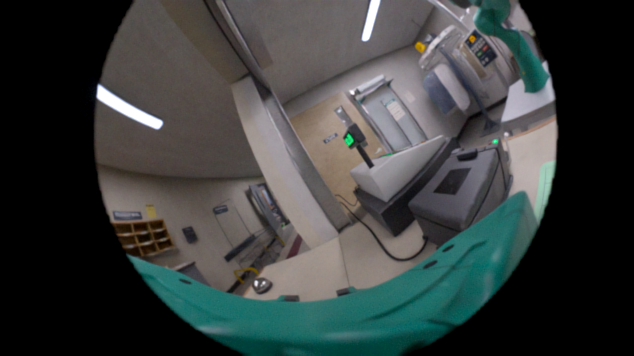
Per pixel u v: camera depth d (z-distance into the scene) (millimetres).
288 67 1527
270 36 1015
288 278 303
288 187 561
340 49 1731
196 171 1945
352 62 2197
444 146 358
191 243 1030
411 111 2119
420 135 1985
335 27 1314
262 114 650
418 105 2153
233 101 1410
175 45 446
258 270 1704
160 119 701
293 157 644
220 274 1055
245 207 3285
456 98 1238
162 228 642
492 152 114
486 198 91
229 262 1462
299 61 1541
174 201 1208
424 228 190
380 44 2077
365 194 520
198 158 1720
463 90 1285
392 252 238
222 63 551
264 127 632
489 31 142
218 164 2372
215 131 1582
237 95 684
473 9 686
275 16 855
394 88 2234
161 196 964
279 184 564
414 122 2066
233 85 704
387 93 2180
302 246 2285
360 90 1948
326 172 1703
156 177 1014
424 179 328
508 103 205
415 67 2400
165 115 759
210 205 2081
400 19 1596
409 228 283
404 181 347
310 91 2204
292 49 1312
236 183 3585
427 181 326
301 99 2166
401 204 312
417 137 1977
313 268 328
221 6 210
